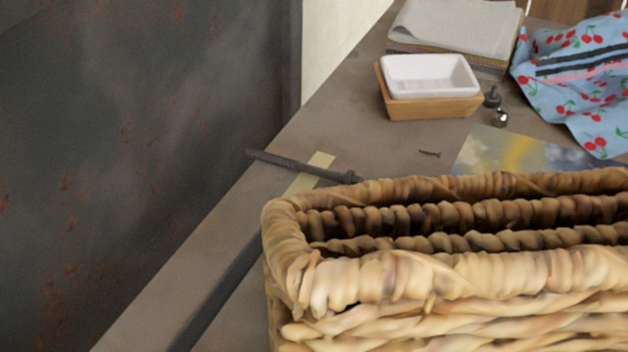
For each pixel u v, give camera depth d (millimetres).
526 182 594
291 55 1214
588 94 916
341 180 751
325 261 324
